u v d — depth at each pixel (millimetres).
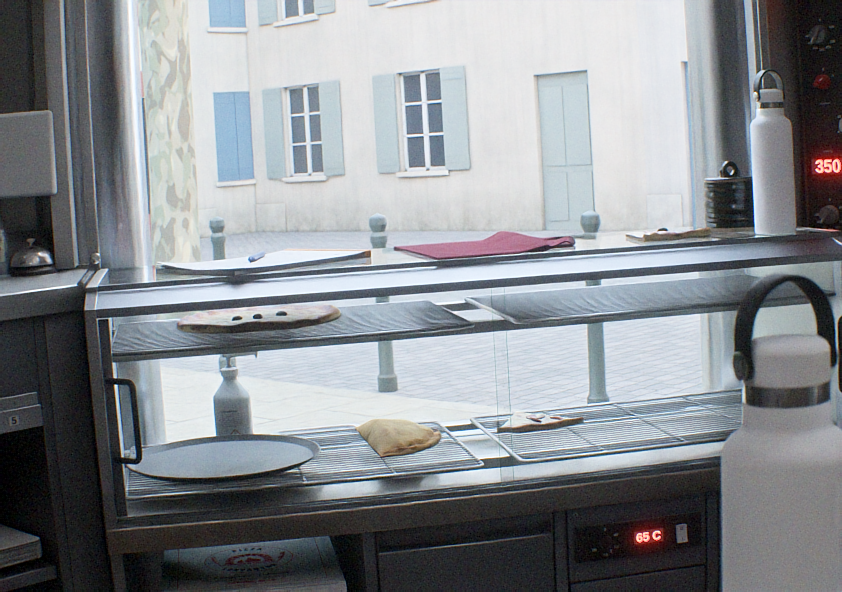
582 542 2151
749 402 701
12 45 2446
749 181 2378
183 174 11033
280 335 2097
